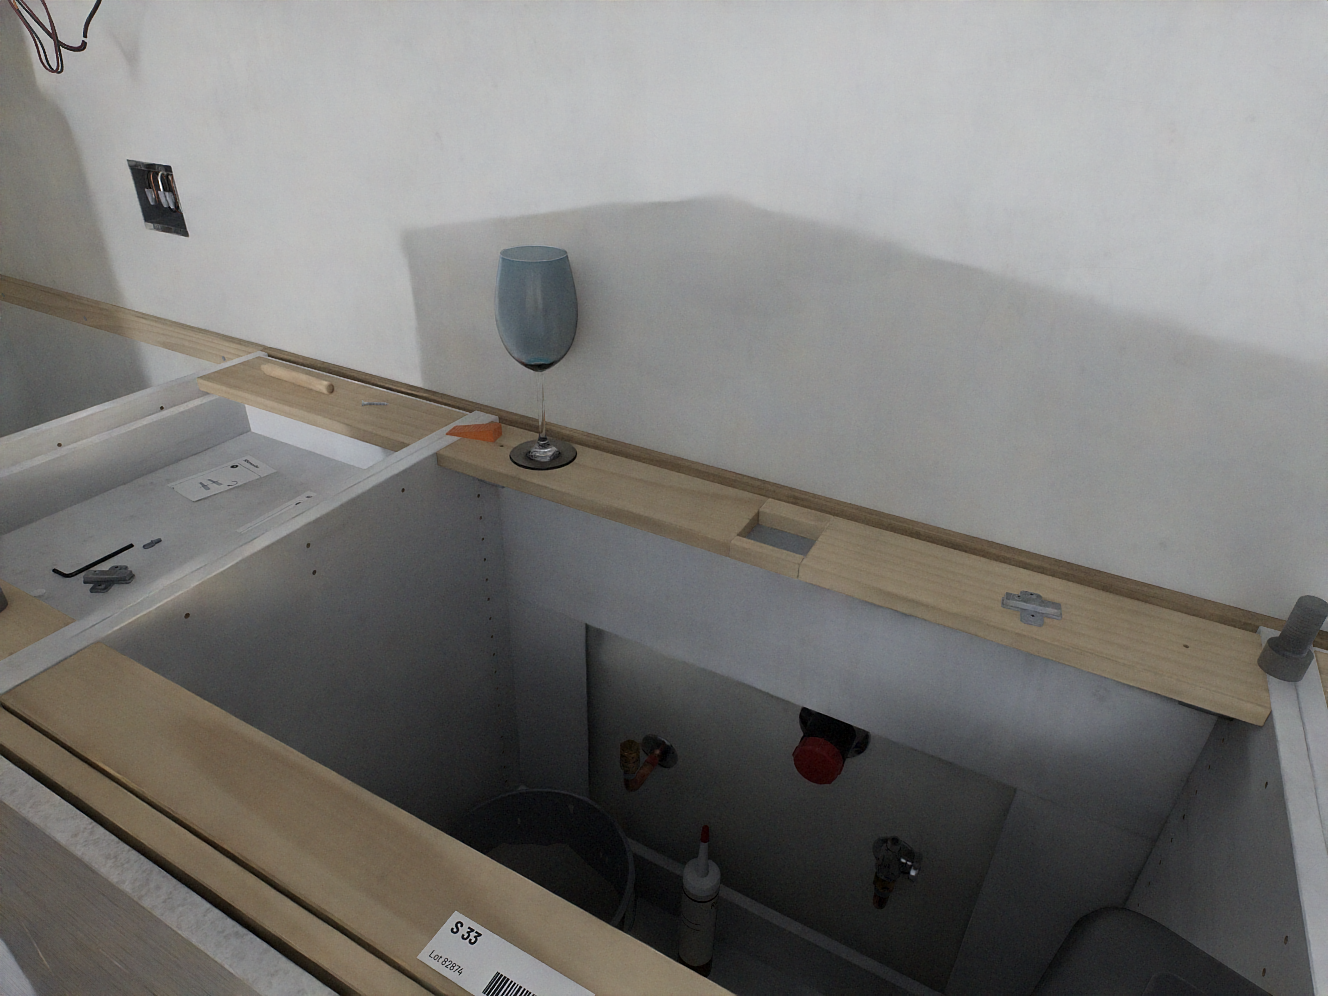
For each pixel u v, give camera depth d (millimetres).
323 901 449
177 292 1261
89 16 993
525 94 827
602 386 939
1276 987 463
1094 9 581
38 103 1227
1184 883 680
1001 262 680
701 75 734
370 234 1013
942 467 782
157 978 506
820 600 876
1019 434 733
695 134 760
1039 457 733
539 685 1184
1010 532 776
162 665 689
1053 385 702
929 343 737
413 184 946
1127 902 846
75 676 597
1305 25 532
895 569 742
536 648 1150
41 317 1499
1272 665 626
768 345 815
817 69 685
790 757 1047
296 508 808
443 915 444
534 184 867
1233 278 608
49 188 1309
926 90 653
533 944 431
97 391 1516
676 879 1193
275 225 1089
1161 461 686
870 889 1080
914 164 680
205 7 985
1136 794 792
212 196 1126
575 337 927
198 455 1097
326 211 1033
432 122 897
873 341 762
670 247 822
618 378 923
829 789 1038
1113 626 677
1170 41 568
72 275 1387
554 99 814
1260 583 689
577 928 439
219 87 1031
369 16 878
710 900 1052
